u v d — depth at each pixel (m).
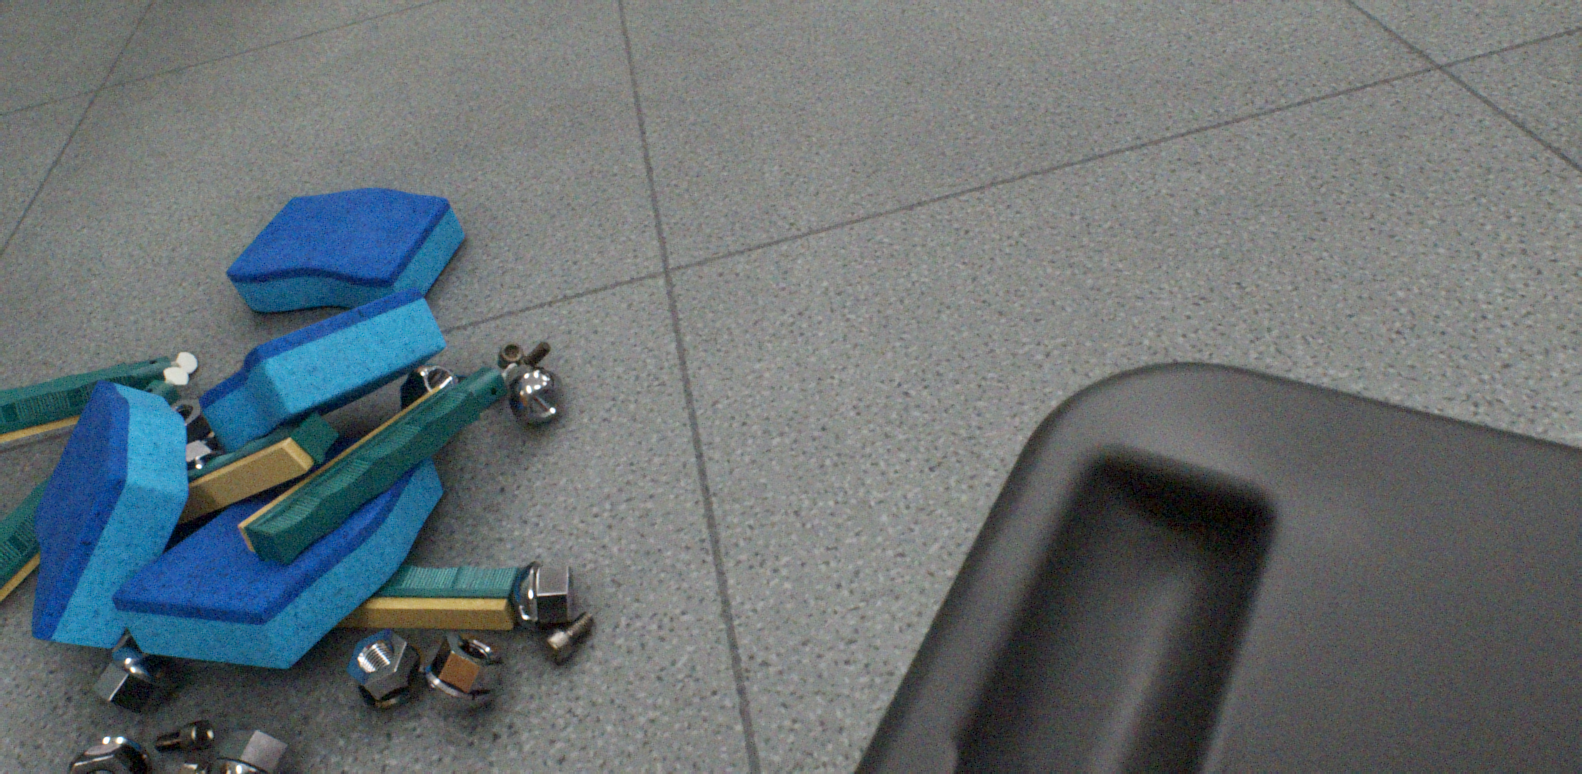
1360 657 0.143
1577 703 0.134
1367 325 0.412
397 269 0.505
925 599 0.359
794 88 0.612
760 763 0.328
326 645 0.388
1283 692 0.141
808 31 0.659
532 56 0.700
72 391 0.480
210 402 0.415
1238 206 0.475
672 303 0.493
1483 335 0.399
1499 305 0.408
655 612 0.374
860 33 0.646
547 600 0.362
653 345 0.475
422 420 0.401
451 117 0.659
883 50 0.626
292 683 0.378
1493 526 0.153
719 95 0.621
